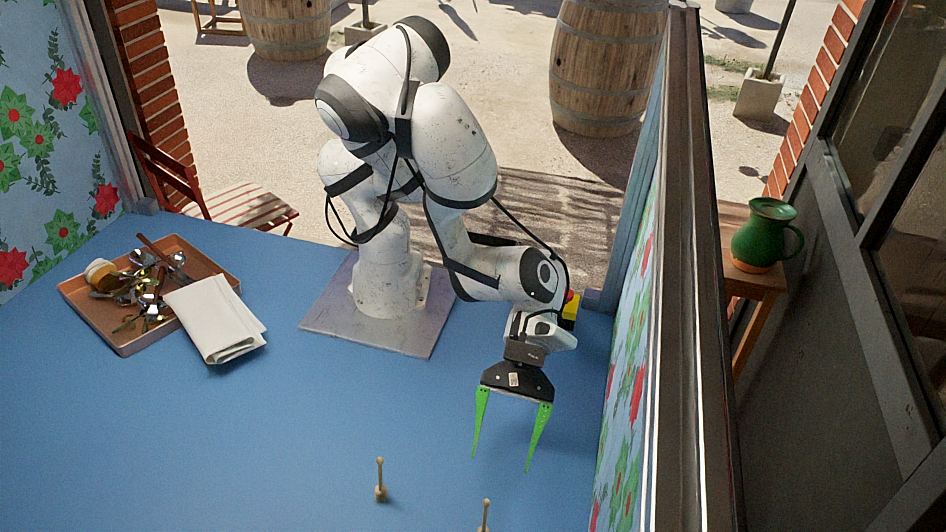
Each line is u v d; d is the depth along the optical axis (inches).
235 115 166.86
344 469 42.66
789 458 60.23
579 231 129.35
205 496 40.68
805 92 81.40
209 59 198.59
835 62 73.09
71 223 59.71
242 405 46.65
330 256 61.56
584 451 44.57
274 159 148.68
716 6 266.53
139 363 49.55
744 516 12.16
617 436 34.46
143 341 50.48
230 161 147.05
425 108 32.83
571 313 53.13
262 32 192.12
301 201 134.45
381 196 47.41
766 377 72.31
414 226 128.55
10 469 41.69
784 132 171.60
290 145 154.55
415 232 126.83
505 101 181.14
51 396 46.63
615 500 29.79
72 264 59.04
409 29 34.72
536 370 41.73
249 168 144.75
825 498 50.87
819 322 60.14
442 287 57.71
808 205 70.75
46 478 41.27
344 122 33.66
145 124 105.86
